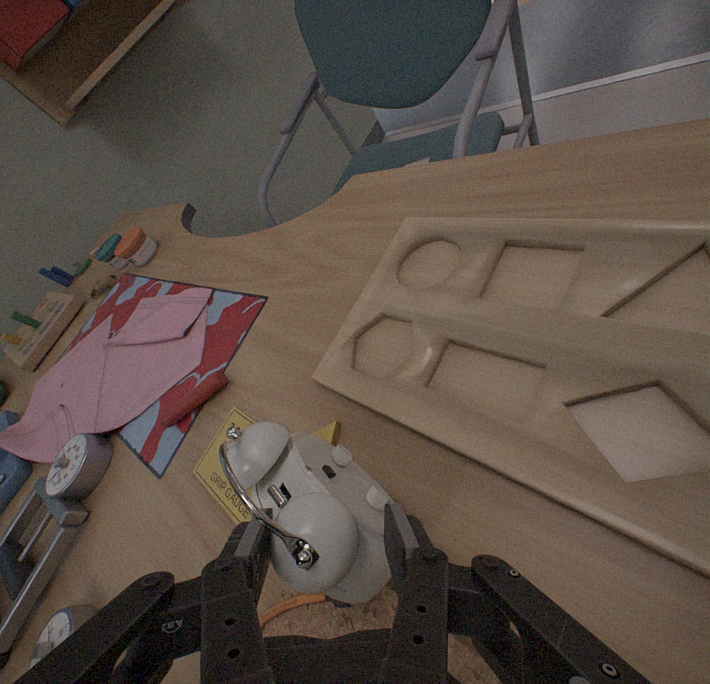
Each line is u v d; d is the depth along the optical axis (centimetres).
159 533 32.9
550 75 154.9
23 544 44.1
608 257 22.4
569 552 17.6
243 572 10.3
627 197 25.3
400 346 28.4
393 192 40.3
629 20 146.2
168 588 9.6
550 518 18.6
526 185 30.7
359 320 31.1
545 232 25.7
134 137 112.7
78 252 107.4
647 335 19.2
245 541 12.1
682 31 128.9
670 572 15.6
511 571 10.4
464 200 33.7
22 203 96.2
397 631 7.6
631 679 7.0
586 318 21.3
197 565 28.9
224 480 31.7
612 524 16.3
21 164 94.6
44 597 36.9
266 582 25.1
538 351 21.8
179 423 39.6
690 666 14.1
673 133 25.9
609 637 15.6
